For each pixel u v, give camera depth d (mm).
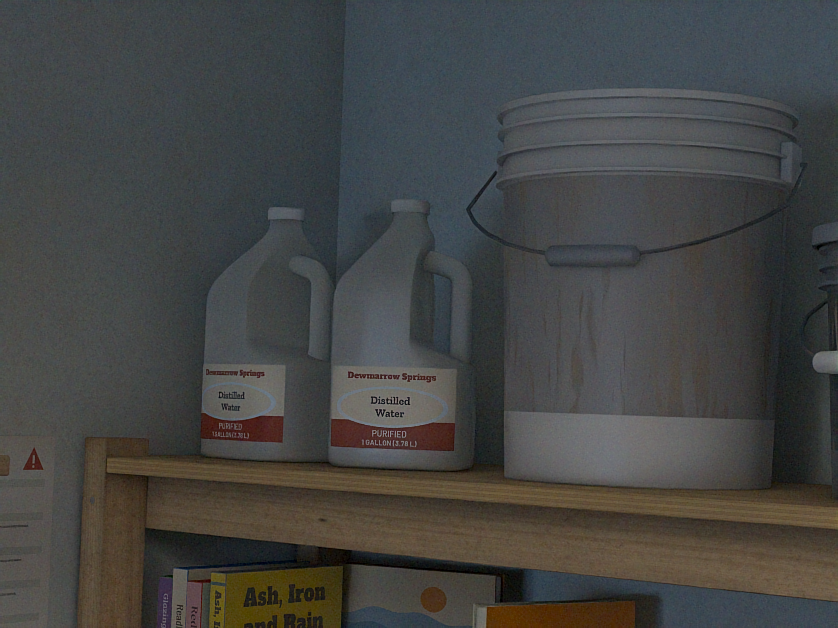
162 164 2113
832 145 1891
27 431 1959
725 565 1540
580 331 1655
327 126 2333
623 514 1611
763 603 1910
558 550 1654
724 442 1652
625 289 1640
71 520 2004
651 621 1998
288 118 2277
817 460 1879
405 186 2275
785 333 1913
